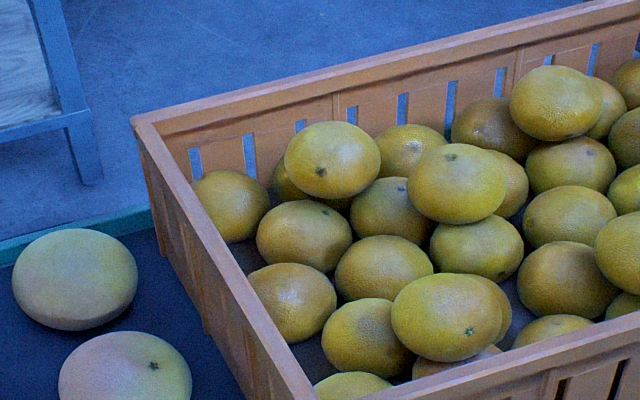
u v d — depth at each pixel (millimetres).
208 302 1088
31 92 2093
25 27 2213
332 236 1063
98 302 1091
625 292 1017
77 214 2172
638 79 1180
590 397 971
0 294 1178
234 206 1084
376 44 2468
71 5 2579
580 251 1031
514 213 1119
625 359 1026
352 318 993
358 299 1038
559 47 1180
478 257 1040
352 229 1132
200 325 1147
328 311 1023
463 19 2514
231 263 946
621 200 1098
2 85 2107
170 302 1166
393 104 1159
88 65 2446
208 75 2417
